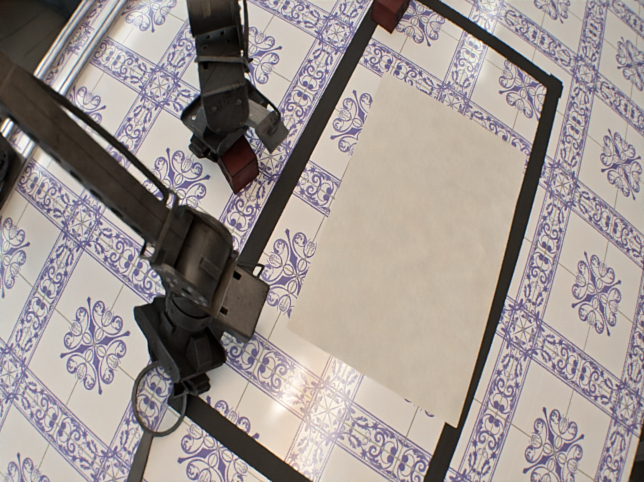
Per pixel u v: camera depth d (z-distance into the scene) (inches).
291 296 31.12
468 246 32.22
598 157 34.44
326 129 34.13
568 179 33.82
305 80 35.11
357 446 28.91
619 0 39.24
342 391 29.72
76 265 31.25
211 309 23.57
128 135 33.74
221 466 28.41
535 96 35.54
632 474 36.24
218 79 24.93
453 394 29.77
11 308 30.35
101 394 29.21
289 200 32.73
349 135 34.06
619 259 32.35
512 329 30.89
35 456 27.97
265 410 29.33
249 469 28.42
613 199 33.58
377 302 31.13
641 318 31.24
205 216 21.07
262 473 28.37
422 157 33.77
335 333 30.58
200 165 33.23
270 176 33.13
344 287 31.32
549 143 34.52
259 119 27.49
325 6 36.94
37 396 28.96
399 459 28.76
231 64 25.34
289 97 34.72
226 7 23.99
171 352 25.33
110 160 18.47
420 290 31.39
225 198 32.66
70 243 31.63
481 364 30.28
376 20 36.34
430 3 37.39
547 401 29.72
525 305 31.31
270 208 32.55
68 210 32.23
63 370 29.47
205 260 20.91
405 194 33.03
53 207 32.26
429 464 28.69
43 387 29.13
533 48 36.78
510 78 35.85
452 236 32.37
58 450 28.17
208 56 25.15
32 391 29.02
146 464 28.01
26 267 31.11
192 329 25.10
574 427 29.28
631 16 38.82
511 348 30.57
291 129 34.06
